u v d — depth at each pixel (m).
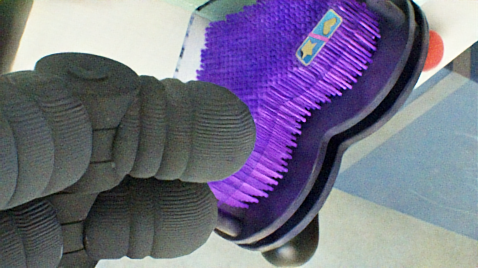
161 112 0.118
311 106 0.465
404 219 1.999
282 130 0.462
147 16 0.559
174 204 0.132
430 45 0.512
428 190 1.690
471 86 1.392
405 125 1.512
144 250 0.134
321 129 0.455
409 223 2.000
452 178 1.639
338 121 0.448
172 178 0.123
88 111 0.114
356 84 0.450
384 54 0.444
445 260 2.002
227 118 0.121
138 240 0.132
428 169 1.625
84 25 0.576
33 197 0.111
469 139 1.521
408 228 1.994
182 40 0.575
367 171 1.663
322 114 0.460
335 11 0.463
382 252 1.937
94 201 0.130
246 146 0.123
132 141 0.117
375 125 0.446
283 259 0.594
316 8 0.457
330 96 0.461
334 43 0.445
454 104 1.440
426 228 2.016
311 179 0.447
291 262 0.596
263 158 0.453
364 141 1.574
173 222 0.132
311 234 0.597
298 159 0.458
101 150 0.117
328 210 1.921
